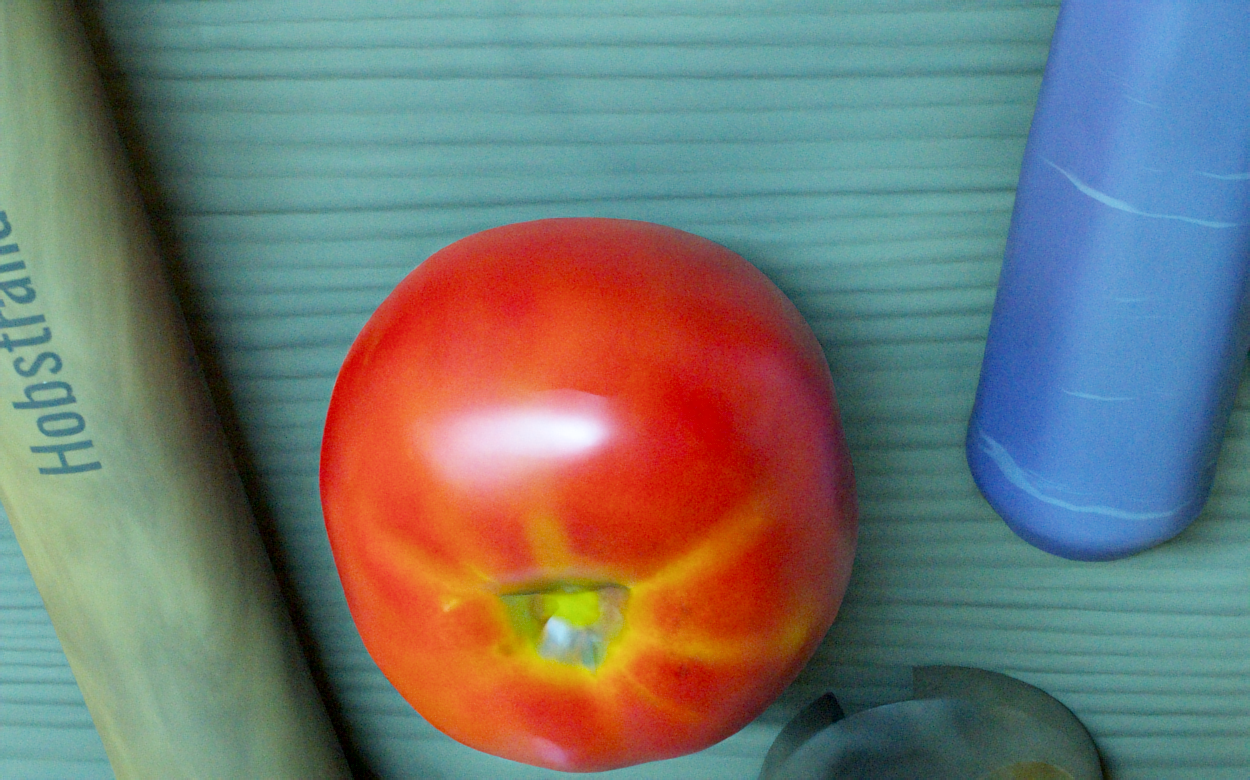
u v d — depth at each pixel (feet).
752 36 0.848
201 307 0.935
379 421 0.778
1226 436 0.941
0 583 1.031
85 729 1.083
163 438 0.882
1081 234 0.794
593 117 0.872
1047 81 0.797
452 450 0.757
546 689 0.801
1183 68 0.746
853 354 0.928
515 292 0.775
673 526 0.755
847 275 0.907
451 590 0.785
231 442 0.975
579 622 0.800
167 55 0.867
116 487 0.886
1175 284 0.794
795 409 0.779
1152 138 0.762
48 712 1.078
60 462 0.877
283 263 0.920
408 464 0.766
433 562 0.780
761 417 0.765
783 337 0.790
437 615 0.791
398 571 0.790
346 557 0.816
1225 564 0.980
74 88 0.802
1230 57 0.745
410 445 0.765
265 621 0.954
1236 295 0.801
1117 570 0.986
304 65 0.866
